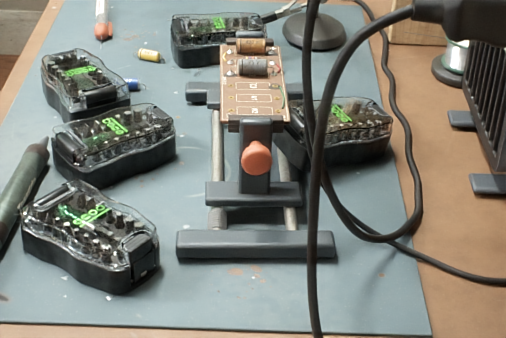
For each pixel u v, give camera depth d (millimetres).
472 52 858
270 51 807
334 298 656
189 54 952
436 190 786
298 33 1013
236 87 751
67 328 623
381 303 653
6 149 811
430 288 674
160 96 906
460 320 645
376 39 1050
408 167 816
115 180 769
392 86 937
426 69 988
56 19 1056
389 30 1042
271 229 724
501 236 732
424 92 941
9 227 694
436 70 964
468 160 830
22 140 825
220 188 728
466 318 647
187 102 898
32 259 680
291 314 639
